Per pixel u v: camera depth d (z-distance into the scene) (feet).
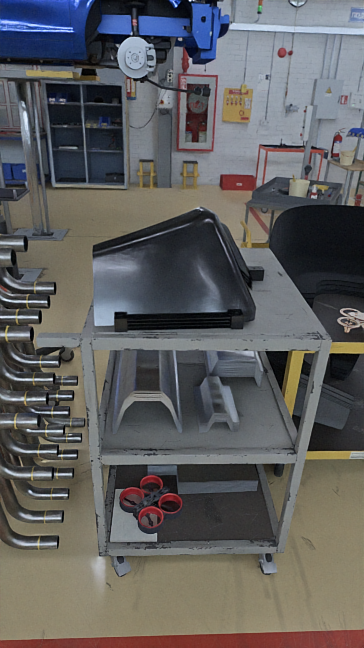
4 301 4.459
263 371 5.755
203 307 3.926
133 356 5.039
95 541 5.706
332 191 12.548
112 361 5.816
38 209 16.617
